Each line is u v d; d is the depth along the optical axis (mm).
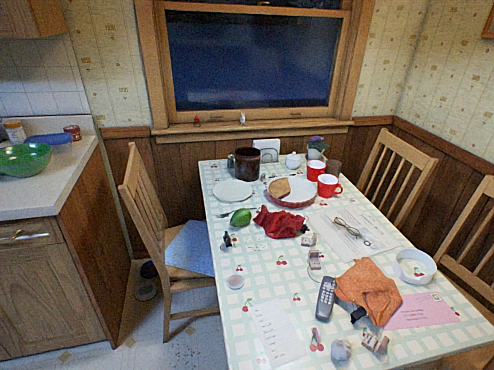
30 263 1077
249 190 1347
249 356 716
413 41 1625
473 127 1359
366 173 1716
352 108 1759
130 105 1445
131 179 1067
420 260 1009
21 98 1312
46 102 1344
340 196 1355
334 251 1038
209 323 1591
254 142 1542
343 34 1574
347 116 1762
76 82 1330
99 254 1341
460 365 1009
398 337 772
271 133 1703
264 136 1702
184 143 1619
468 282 1242
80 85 1341
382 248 1061
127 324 1568
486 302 1382
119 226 1736
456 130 1447
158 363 1404
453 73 1432
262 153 1582
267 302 848
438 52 1503
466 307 861
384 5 1484
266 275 935
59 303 1206
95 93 1379
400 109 1811
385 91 1752
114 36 1278
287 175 1413
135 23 1271
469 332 793
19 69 1253
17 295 1132
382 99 1777
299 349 734
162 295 1732
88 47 1276
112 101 1416
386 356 728
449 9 1418
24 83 1284
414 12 1540
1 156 1091
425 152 1652
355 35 1530
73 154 1255
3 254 1022
